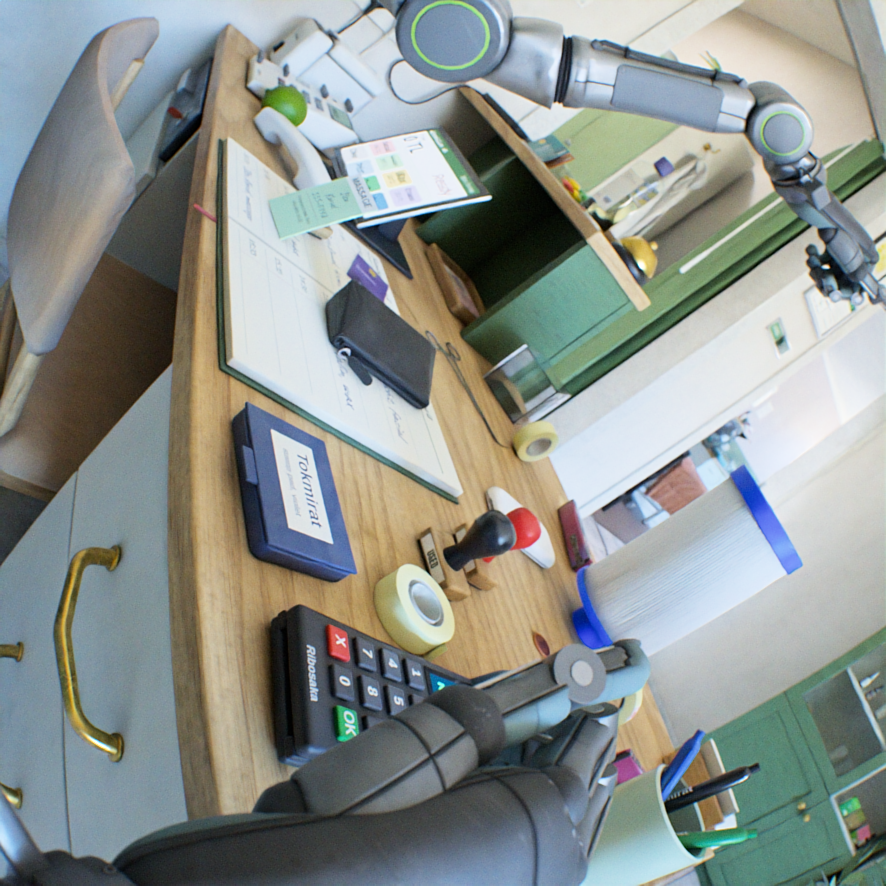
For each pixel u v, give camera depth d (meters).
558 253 1.125
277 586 0.343
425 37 0.523
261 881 0.113
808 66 2.510
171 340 0.855
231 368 0.424
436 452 0.602
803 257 1.971
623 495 4.523
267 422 0.397
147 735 0.299
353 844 0.127
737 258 2.078
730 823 1.688
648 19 1.246
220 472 0.360
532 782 0.157
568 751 0.183
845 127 2.268
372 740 0.156
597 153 2.477
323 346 0.539
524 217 1.183
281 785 0.146
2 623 0.509
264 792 0.146
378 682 0.320
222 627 0.293
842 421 8.089
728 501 0.579
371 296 0.586
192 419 0.368
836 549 2.857
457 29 0.513
